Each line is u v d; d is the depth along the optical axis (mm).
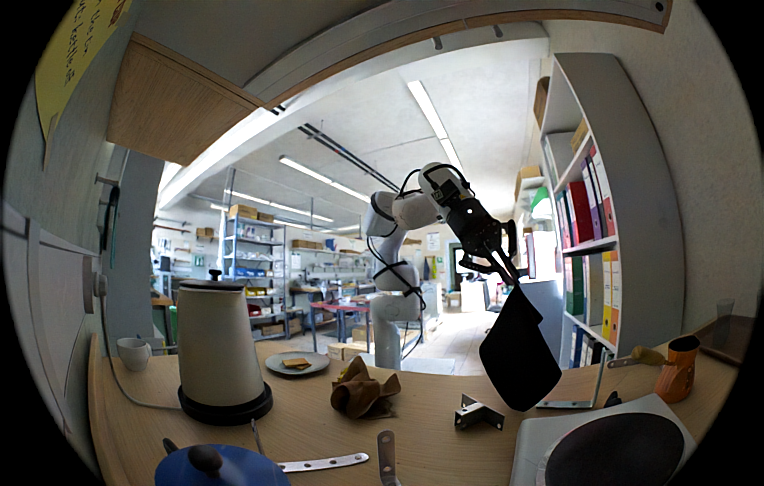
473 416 254
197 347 242
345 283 5254
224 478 55
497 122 2604
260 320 3531
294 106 2016
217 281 318
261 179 4096
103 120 185
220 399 229
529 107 2207
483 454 181
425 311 4402
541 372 255
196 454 53
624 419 85
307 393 373
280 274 3688
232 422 218
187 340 241
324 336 3897
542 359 264
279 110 2130
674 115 281
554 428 139
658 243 401
